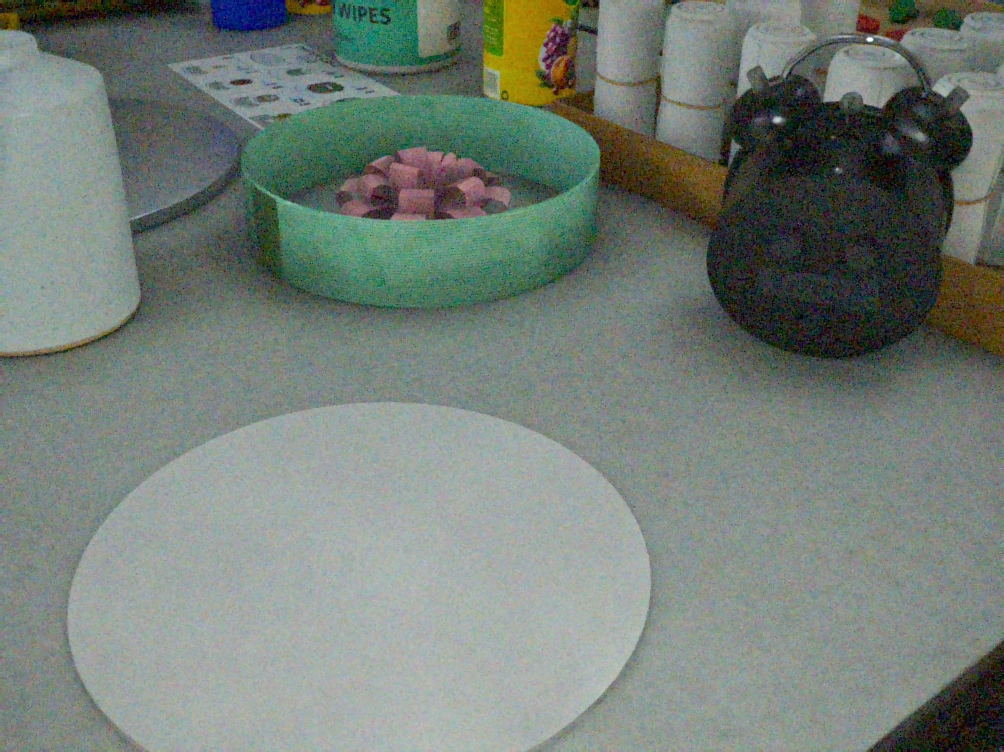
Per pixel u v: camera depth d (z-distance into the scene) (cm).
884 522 43.6
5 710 35.1
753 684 36.4
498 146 74.1
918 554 42.0
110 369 52.8
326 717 34.6
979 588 40.4
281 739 33.9
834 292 51.3
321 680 35.9
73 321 53.6
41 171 49.5
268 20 105.8
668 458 47.1
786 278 51.7
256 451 46.7
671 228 67.4
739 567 41.2
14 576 40.4
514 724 34.5
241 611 38.6
